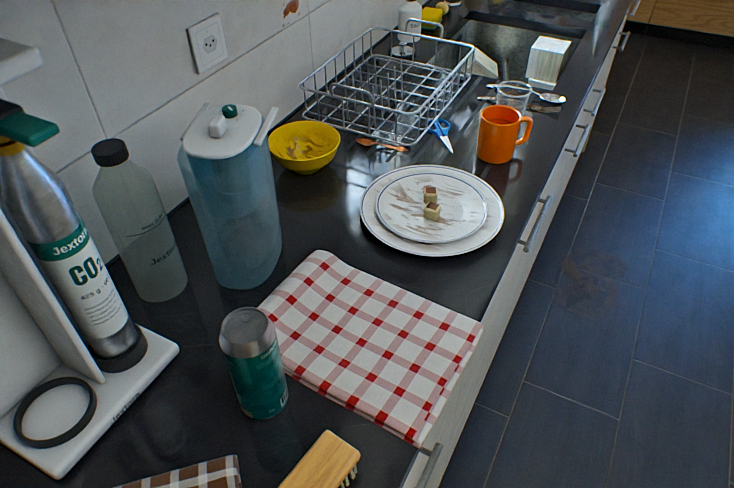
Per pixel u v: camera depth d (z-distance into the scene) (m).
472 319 0.834
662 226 2.337
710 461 1.584
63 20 0.734
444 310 0.847
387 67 1.482
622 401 1.730
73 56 0.763
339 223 1.010
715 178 2.580
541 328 1.947
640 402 1.727
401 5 1.549
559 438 1.643
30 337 0.697
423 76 1.406
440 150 1.182
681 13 3.570
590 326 1.950
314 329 0.823
